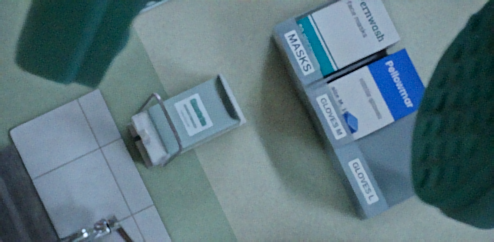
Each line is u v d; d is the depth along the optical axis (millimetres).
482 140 132
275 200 2152
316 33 2102
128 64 2167
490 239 2167
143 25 2178
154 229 2126
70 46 122
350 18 2109
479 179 133
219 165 2153
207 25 2185
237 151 2159
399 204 2165
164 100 2162
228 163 2155
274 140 2165
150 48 2173
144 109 2158
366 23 2110
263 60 2183
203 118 2068
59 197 2123
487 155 131
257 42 2187
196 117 2068
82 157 2135
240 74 2177
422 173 146
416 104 2097
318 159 2166
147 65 2168
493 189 134
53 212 2119
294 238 2145
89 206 2124
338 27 2106
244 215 2144
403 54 2107
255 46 2186
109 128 2144
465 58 147
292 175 2159
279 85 2179
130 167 2138
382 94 2095
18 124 2140
